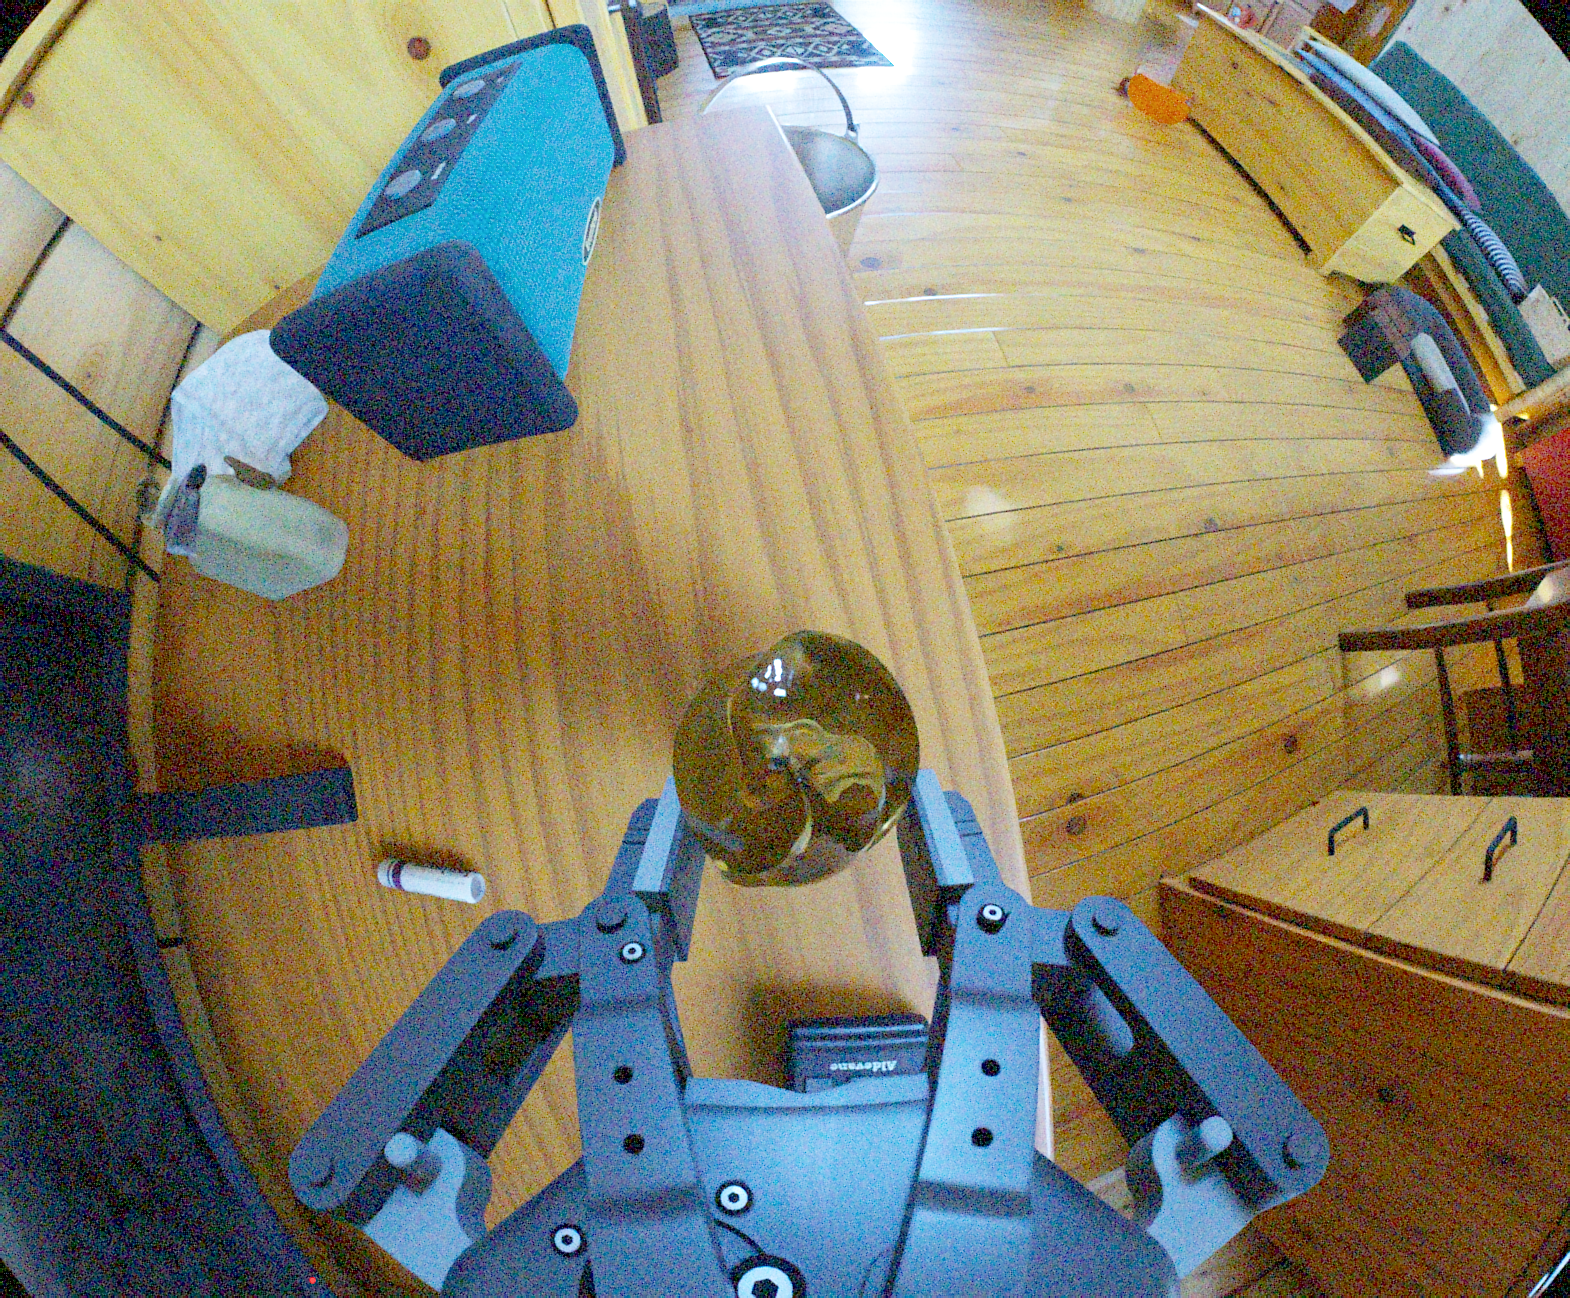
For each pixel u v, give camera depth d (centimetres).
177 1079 7.3
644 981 6.7
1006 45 101.3
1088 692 70.0
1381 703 67.1
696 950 15.2
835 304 18.3
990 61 98.0
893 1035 13.1
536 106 11.2
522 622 16.8
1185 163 90.0
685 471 17.4
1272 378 77.6
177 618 17.7
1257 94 62.0
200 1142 6.6
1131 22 115.1
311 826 14.8
